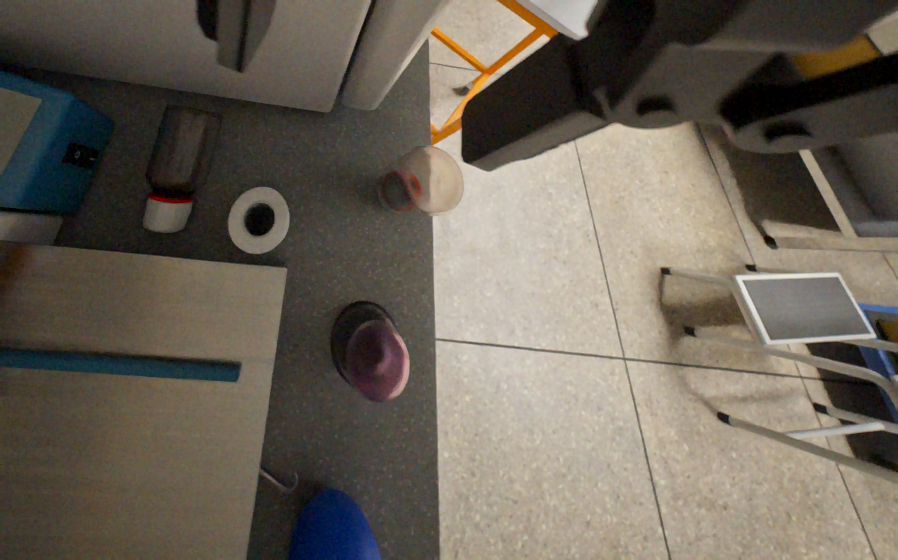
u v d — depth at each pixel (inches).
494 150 3.19
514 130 3.03
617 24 2.54
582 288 45.29
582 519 35.12
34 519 6.49
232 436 7.37
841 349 46.41
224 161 12.61
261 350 8.10
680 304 46.12
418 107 14.77
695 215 52.38
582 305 44.34
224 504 6.91
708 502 37.15
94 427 7.15
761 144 2.22
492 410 38.13
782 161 59.34
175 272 8.56
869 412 43.39
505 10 66.44
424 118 14.57
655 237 49.89
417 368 10.62
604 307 44.61
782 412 42.03
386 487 9.33
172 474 7.00
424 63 15.86
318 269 11.46
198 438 7.29
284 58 9.42
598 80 2.47
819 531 37.36
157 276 8.47
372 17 7.90
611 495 36.29
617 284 46.15
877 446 41.81
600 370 41.33
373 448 9.64
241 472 7.15
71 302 8.01
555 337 42.25
